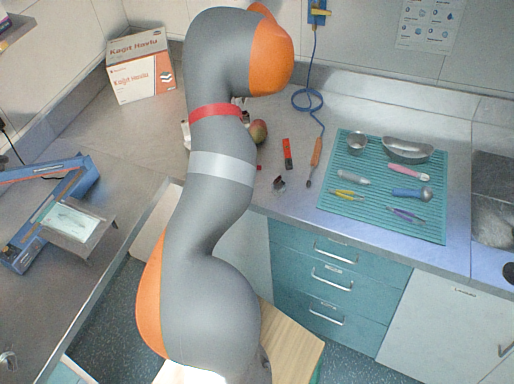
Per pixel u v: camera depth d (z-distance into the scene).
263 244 1.424
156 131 1.519
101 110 1.647
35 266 1.167
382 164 1.282
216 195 0.584
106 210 1.282
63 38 1.508
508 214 1.340
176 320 0.555
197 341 0.550
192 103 0.617
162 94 1.676
